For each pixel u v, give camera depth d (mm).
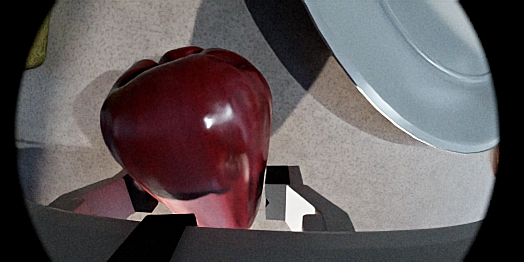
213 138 53
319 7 86
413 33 108
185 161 54
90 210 73
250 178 71
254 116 60
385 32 104
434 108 110
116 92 55
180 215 50
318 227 56
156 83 51
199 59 56
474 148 114
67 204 64
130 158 54
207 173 58
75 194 70
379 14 103
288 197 78
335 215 60
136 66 66
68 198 67
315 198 68
